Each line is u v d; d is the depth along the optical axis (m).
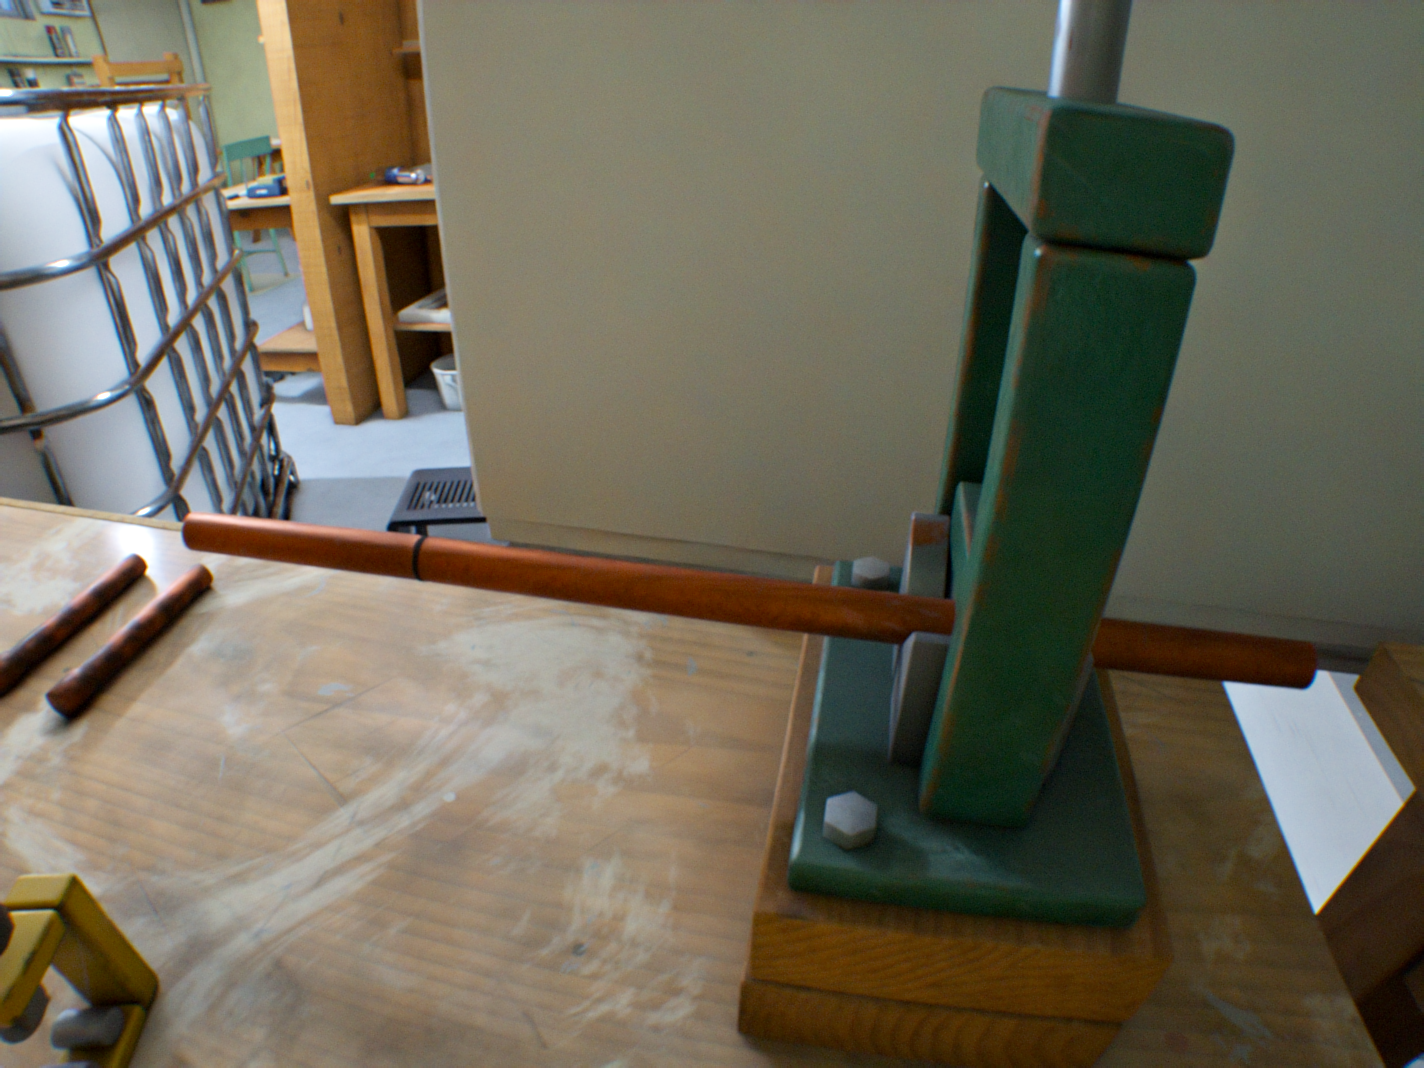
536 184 0.450
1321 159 0.345
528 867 0.311
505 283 0.488
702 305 0.469
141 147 1.322
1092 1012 0.213
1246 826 0.316
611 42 0.398
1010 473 0.162
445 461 2.533
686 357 0.489
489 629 0.437
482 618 0.445
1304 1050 0.234
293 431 2.755
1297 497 0.441
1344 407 0.406
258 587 0.468
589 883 0.306
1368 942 0.406
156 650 0.416
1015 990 0.212
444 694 0.394
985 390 0.244
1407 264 0.359
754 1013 0.242
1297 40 0.322
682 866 0.313
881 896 0.211
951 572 0.264
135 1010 0.240
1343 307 0.379
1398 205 0.347
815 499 0.522
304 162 2.276
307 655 0.416
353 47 2.356
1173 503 0.465
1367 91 0.326
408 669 0.409
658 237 0.453
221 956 0.268
